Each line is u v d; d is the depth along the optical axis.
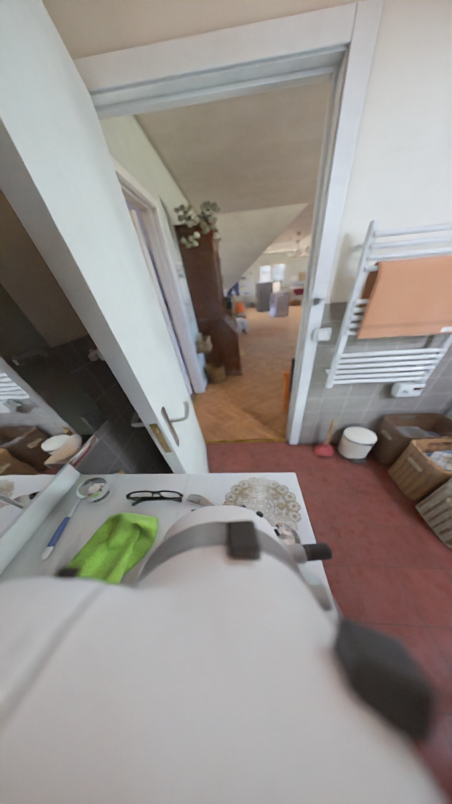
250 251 3.835
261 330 5.482
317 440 1.643
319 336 1.013
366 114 0.590
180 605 0.055
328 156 0.660
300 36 0.510
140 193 1.219
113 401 0.830
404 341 1.048
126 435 0.900
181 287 1.972
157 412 0.536
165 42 0.522
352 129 0.603
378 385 1.246
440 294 0.791
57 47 0.412
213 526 0.099
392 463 1.398
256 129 1.433
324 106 1.289
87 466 0.673
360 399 1.328
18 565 0.423
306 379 1.229
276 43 0.517
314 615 0.061
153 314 0.773
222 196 2.503
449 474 0.990
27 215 0.260
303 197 2.777
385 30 0.506
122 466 0.856
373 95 0.569
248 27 0.505
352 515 1.161
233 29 0.507
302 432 1.581
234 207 2.915
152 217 1.476
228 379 2.910
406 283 0.769
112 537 0.437
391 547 1.014
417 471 1.137
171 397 0.760
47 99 0.321
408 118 0.592
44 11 0.387
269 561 0.079
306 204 3.027
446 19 0.494
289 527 0.389
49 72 0.350
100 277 0.369
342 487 1.317
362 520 1.134
